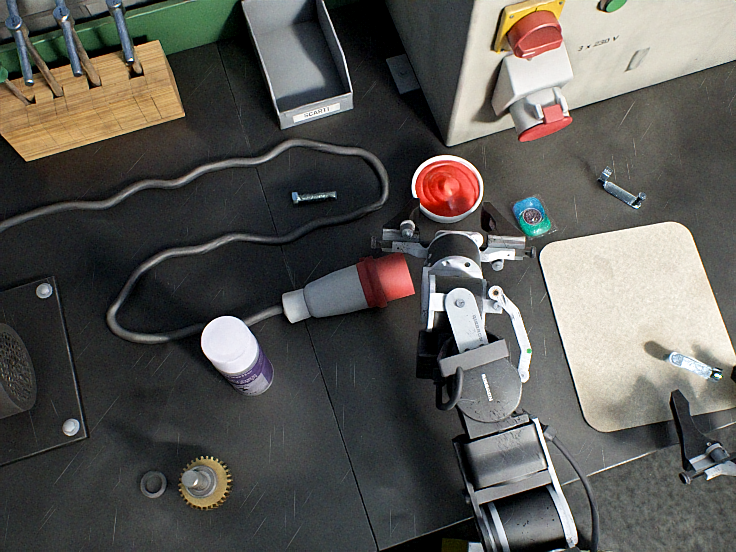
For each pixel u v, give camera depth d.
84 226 0.927
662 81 0.990
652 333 0.872
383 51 1.015
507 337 0.875
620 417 0.839
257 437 0.837
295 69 1.001
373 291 0.837
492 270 0.904
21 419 0.833
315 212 0.932
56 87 0.891
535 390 0.854
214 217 0.931
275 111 0.955
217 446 0.834
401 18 0.975
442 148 0.963
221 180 0.948
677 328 0.874
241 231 0.924
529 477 0.655
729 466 0.748
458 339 0.656
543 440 0.669
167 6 0.932
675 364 0.836
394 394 0.853
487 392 0.647
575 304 0.885
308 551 0.796
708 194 0.938
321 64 1.003
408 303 0.890
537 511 0.651
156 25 0.955
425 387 0.856
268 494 0.816
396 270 0.838
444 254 0.725
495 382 0.648
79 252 0.915
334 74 0.997
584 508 1.664
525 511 0.653
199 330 0.862
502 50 0.764
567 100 0.948
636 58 0.904
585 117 0.977
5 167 0.956
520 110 0.822
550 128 0.822
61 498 0.816
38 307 0.879
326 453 0.831
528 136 0.832
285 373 0.862
